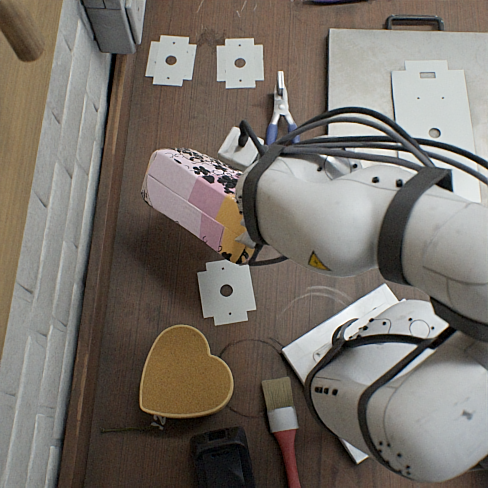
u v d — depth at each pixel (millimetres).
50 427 837
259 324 989
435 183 528
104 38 964
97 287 940
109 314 998
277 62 1145
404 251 499
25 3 629
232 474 861
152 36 1167
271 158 607
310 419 942
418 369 505
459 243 460
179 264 1023
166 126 1106
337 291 1005
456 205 488
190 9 1185
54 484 869
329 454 926
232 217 837
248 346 979
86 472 922
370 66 1111
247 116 1110
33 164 667
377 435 503
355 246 524
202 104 1119
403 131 574
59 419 877
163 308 1000
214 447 865
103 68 1026
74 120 885
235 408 949
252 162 672
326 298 1002
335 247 524
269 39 1161
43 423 809
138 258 1027
